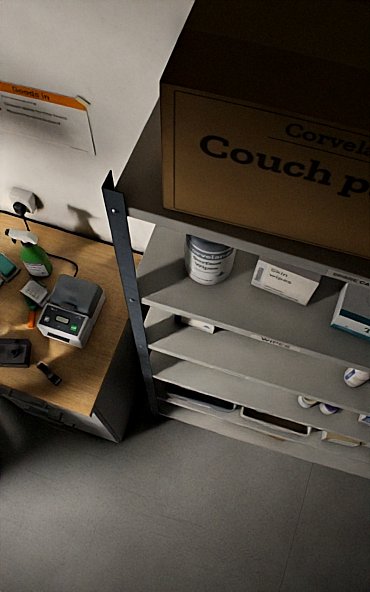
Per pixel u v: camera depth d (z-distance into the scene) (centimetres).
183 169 69.7
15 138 144.7
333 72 58.0
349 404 138.2
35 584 215.8
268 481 239.6
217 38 59.4
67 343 168.3
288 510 234.5
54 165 151.6
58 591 215.2
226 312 112.1
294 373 141.2
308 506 235.5
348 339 110.7
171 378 172.7
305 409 170.3
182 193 74.9
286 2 62.9
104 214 169.3
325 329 111.4
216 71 57.1
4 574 216.6
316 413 169.9
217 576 221.4
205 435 247.3
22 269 179.8
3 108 132.9
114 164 141.9
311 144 58.9
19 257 181.6
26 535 224.4
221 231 78.6
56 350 168.6
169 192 75.5
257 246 78.2
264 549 227.0
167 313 146.7
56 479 235.5
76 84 116.9
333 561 225.5
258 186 68.7
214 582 220.3
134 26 96.9
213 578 221.0
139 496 234.4
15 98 127.6
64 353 168.3
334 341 110.4
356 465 229.6
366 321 105.0
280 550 227.0
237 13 61.5
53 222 186.4
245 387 172.5
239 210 75.0
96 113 124.4
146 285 113.8
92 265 181.6
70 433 220.4
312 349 109.5
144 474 238.6
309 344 109.9
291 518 233.0
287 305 113.3
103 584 217.7
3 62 116.8
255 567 223.6
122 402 214.1
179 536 227.9
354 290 107.7
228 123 59.4
